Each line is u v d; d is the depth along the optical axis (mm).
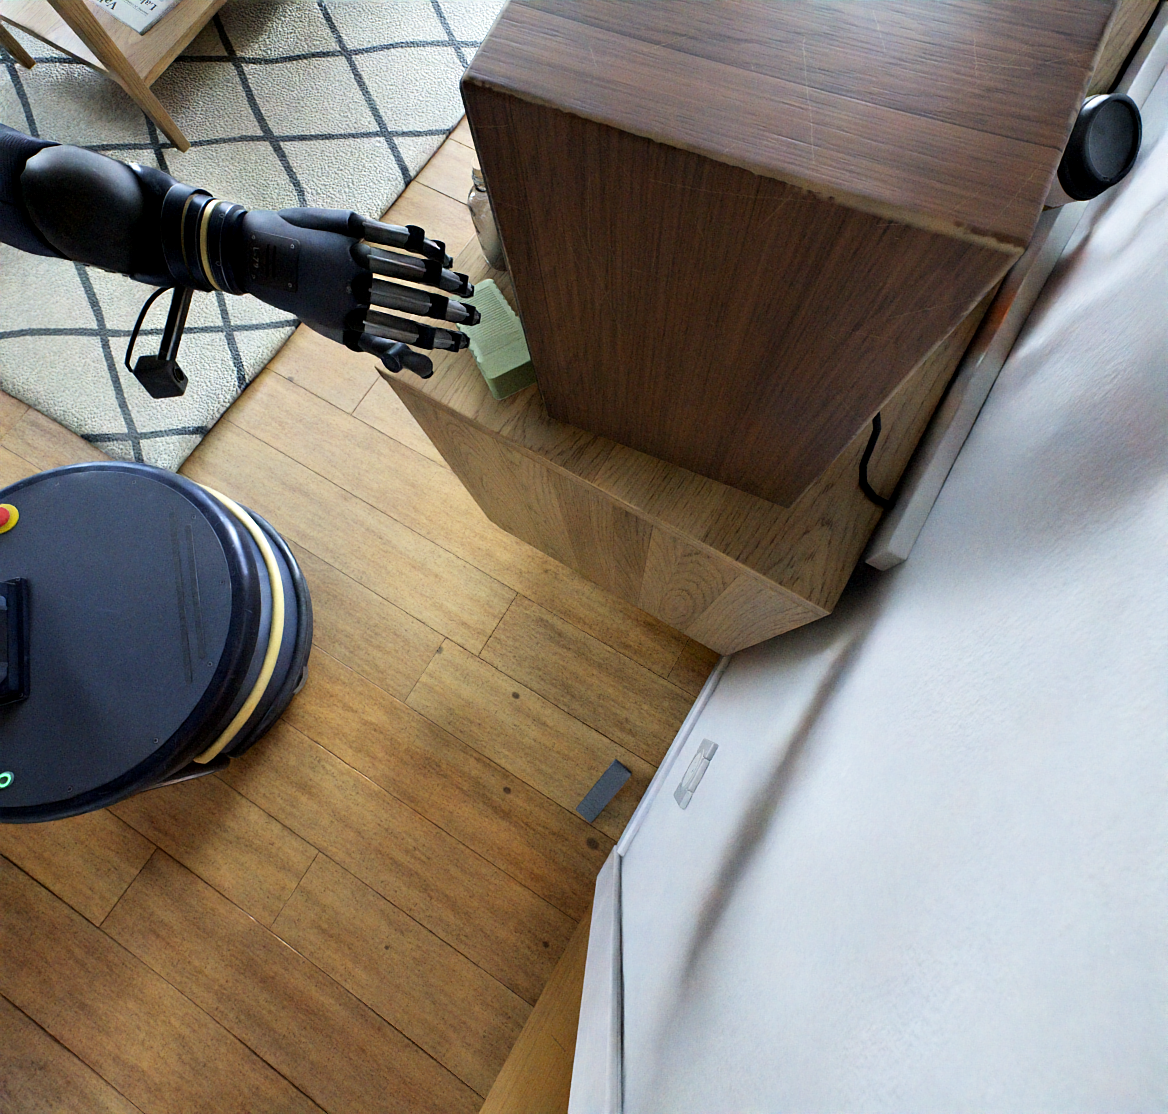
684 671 1057
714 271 266
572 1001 934
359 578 1128
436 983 956
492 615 1099
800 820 354
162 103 1428
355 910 988
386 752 1048
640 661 1065
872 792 289
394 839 1012
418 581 1121
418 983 958
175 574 869
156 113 1307
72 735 821
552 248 297
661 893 576
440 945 969
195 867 1017
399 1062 933
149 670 838
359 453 1192
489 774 1030
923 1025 184
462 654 1084
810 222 222
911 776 264
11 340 1284
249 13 1484
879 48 222
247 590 867
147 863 1022
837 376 298
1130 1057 130
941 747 254
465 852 1001
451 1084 923
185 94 1432
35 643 855
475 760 1037
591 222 269
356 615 1111
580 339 367
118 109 1428
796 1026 246
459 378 524
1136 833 153
